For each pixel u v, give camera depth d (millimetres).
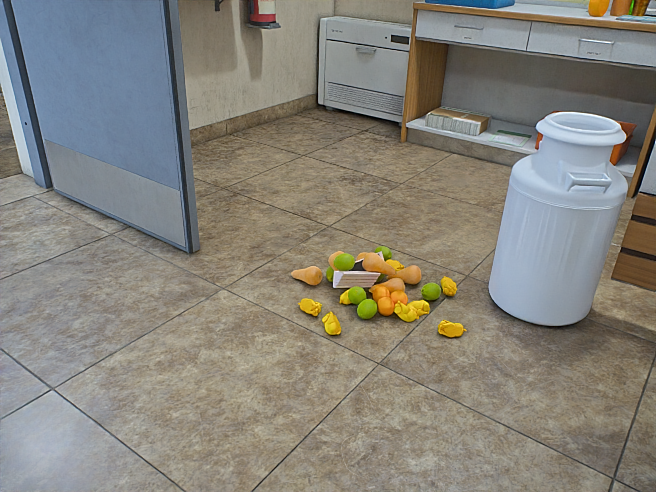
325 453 1331
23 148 2682
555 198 1599
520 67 3284
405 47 3459
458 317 1832
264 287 1949
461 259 2169
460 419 1440
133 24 1824
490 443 1375
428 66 3354
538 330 1785
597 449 1372
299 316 1807
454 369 1608
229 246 2199
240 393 1496
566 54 2694
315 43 3844
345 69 3768
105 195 2322
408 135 3401
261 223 2384
